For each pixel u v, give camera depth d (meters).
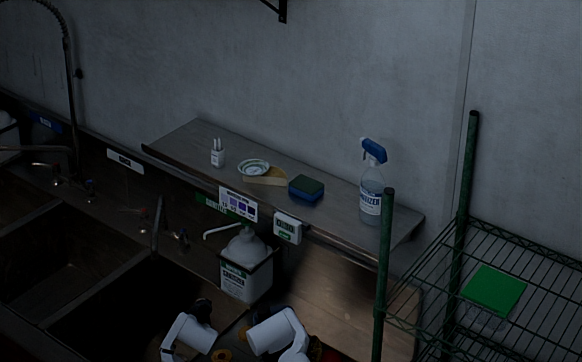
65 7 3.006
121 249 3.029
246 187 2.440
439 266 2.415
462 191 2.250
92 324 2.731
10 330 2.534
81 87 3.106
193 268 2.852
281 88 2.541
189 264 2.869
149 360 2.834
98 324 2.757
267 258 2.679
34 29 3.154
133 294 2.876
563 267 2.113
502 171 2.194
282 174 2.466
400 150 2.361
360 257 2.583
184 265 2.862
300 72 2.477
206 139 2.666
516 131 2.132
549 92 2.045
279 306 2.547
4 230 2.961
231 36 2.589
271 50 2.514
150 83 2.877
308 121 2.522
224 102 2.701
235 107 2.680
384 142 2.384
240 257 2.639
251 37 2.543
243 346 2.563
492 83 2.126
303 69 2.467
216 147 2.529
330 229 2.288
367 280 2.559
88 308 2.697
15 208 3.352
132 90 2.944
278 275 2.783
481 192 2.252
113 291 2.783
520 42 2.046
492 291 1.898
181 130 2.705
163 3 2.712
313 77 2.455
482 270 1.962
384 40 2.271
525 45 2.041
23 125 3.359
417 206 2.392
